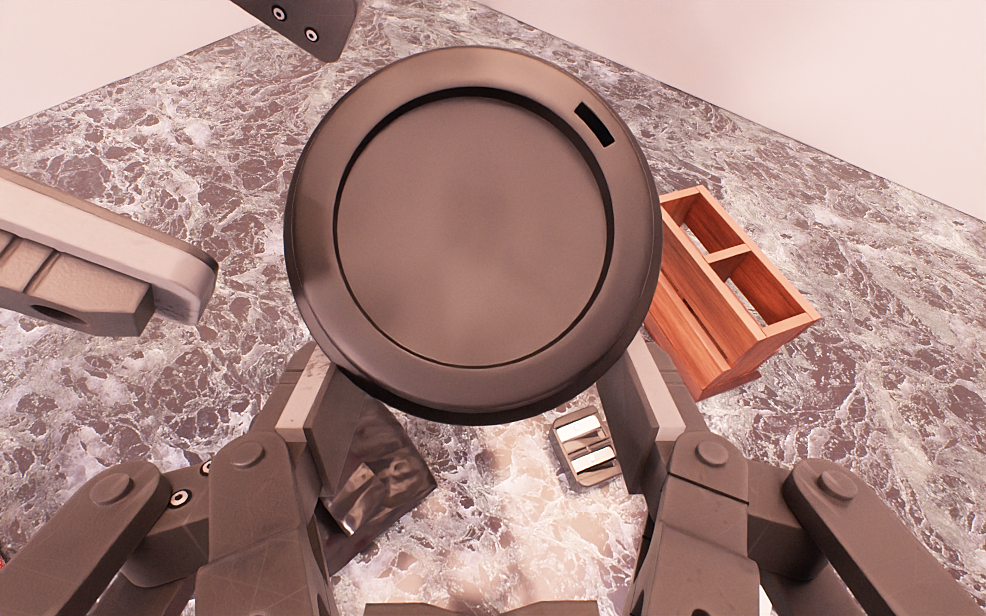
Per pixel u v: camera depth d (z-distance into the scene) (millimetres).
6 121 500
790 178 508
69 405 333
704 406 353
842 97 490
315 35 107
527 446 330
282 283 401
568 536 298
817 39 472
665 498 69
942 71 428
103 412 331
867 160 513
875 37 442
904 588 58
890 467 332
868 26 440
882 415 355
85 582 58
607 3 585
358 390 111
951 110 441
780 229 463
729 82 553
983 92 420
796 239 456
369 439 297
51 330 366
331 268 85
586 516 305
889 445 342
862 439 343
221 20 608
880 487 324
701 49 549
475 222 89
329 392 90
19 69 486
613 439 106
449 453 325
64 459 312
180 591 75
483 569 286
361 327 86
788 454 335
